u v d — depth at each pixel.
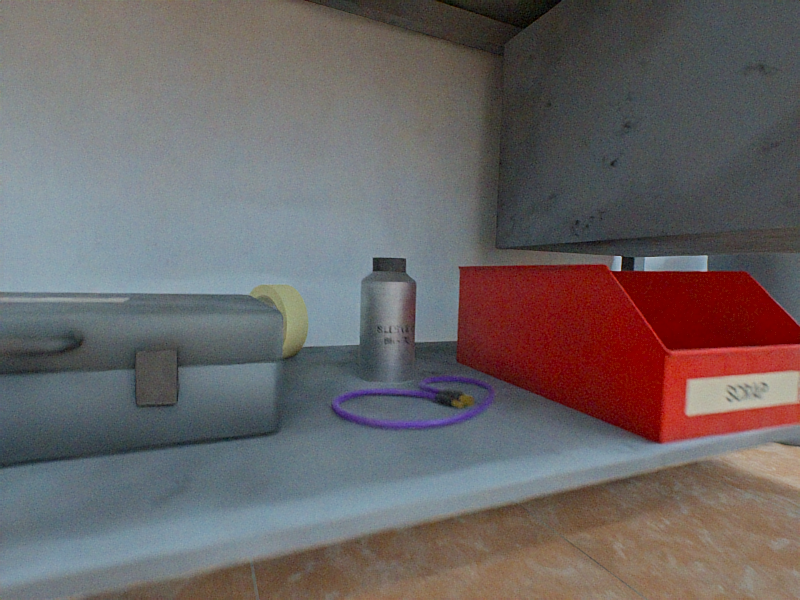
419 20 0.808
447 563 0.542
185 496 0.258
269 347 0.347
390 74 0.866
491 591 0.496
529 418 0.421
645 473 0.816
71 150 0.668
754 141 0.474
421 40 0.888
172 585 0.490
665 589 0.508
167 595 0.475
